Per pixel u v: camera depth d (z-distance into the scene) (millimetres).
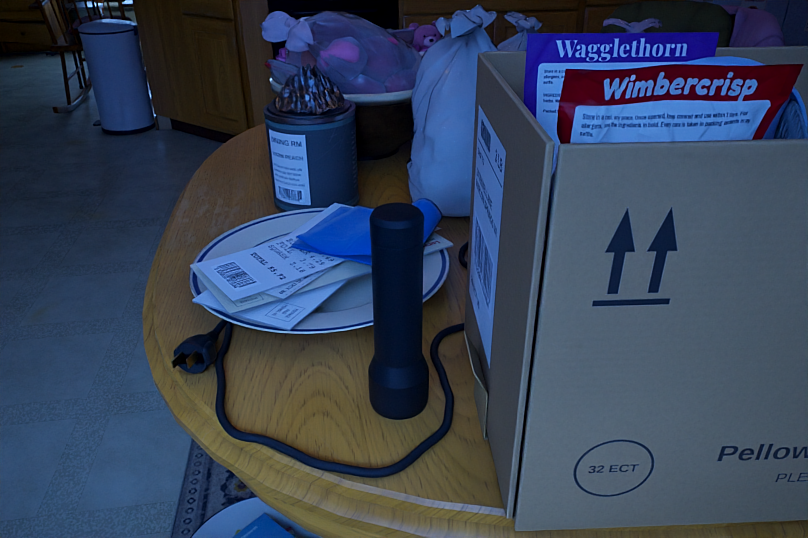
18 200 2818
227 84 3137
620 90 293
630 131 302
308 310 550
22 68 5291
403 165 939
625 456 349
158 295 623
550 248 284
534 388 323
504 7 3083
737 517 378
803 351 318
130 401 1642
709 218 280
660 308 302
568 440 342
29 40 5845
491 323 410
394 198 830
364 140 894
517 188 324
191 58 3223
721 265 292
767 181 272
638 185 271
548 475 354
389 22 3044
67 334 1908
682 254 288
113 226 2572
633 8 1970
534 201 289
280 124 729
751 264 292
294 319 538
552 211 276
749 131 309
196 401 489
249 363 527
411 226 397
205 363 507
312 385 501
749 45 1690
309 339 556
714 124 302
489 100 397
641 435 342
